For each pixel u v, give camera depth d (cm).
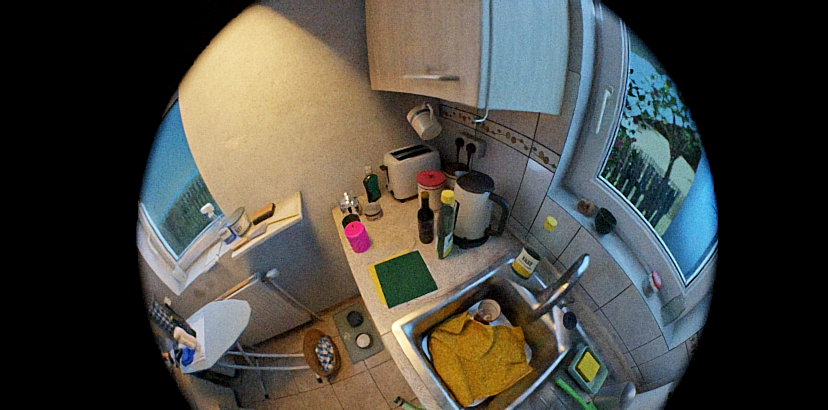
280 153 50.7
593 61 17.9
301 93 40.7
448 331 57.3
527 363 50.0
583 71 20.0
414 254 63.5
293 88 37.5
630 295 29.0
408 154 73.0
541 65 19.9
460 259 62.8
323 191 73.0
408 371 40.5
